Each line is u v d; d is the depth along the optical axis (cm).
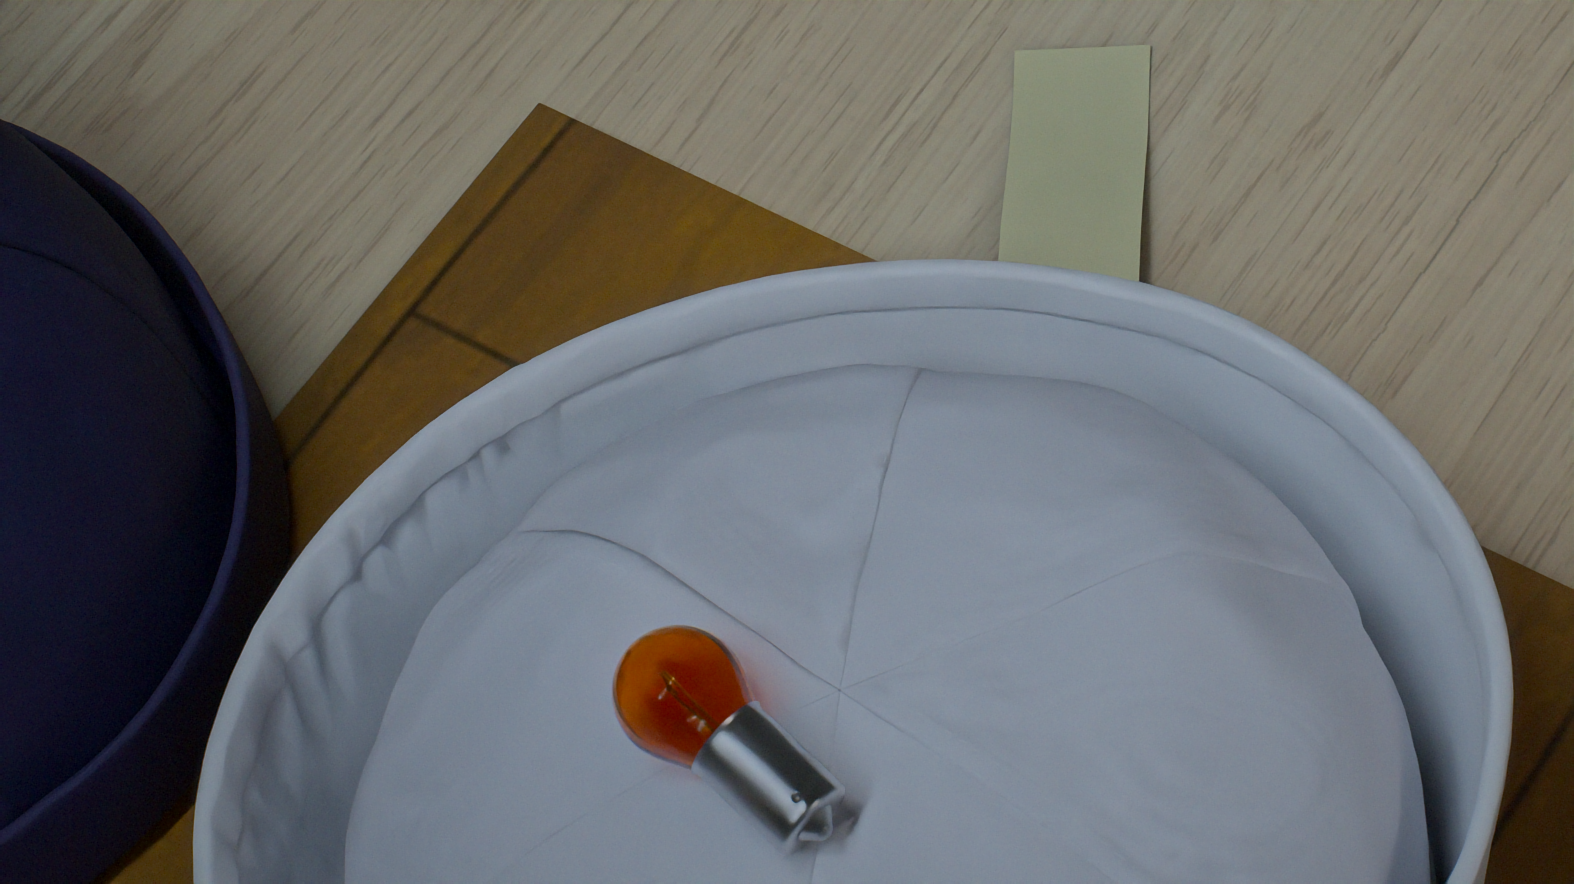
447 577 87.1
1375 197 95.7
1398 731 80.5
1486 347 93.0
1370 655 81.2
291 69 101.5
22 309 86.7
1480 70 97.4
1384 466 83.4
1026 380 84.1
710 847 76.8
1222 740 77.7
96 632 86.4
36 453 85.6
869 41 100.0
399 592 86.2
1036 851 76.2
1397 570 84.4
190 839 89.2
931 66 99.3
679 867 76.7
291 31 102.1
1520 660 88.1
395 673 86.6
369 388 95.4
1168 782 77.0
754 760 75.7
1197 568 79.4
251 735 82.7
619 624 79.0
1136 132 97.3
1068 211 95.6
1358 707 79.6
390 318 96.5
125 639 87.0
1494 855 85.6
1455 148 96.2
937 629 78.7
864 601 79.2
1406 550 83.9
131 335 88.9
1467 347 93.1
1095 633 78.4
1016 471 81.1
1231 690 78.3
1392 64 97.8
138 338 89.1
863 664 78.4
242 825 82.1
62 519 85.8
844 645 78.7
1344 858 77.8
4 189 88.7
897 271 86.5
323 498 93.8
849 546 80.3
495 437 86.4
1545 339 93.0
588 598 79.5
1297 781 77.8
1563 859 85.4
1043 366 88.0
